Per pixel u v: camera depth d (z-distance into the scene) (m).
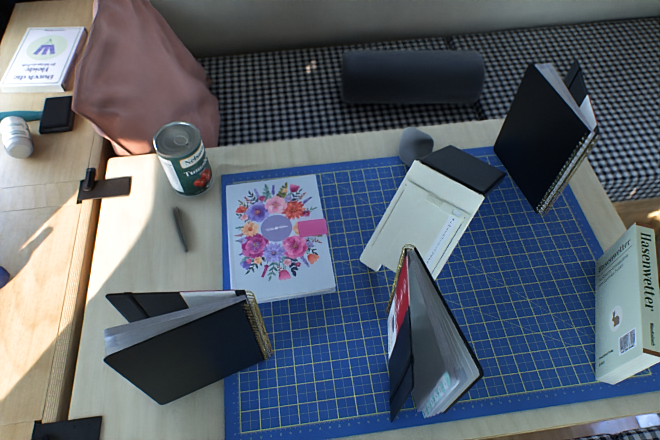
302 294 0.711
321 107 1.268
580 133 0.645
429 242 0.697
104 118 0.804
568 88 0.725
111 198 0.816
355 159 0.862
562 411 0.626
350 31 1.400
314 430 0.611
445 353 0.473
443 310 0.504
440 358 0.478
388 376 0.648
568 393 0.635
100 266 0.744
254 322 0.546
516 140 0.790
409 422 0.616
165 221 0.790
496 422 0.619
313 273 0.713
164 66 0.980
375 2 1.333
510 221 0.784
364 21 1.378
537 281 0.725
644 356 0.550
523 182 0.803
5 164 0.857
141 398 0.636
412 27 1.417
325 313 0.698
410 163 0.824
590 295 0.712
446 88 1.187
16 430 0.615
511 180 0.831
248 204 0.782
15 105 0.940
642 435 0.830
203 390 0.641
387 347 0.670
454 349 0.479
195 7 1.274
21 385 0.645
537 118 0.724
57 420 0.625
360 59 1.184
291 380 0.646
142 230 0.780
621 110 1.258
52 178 0.840
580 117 0.649
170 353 0.520
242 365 0.639
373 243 0.732
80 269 0.741
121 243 0.767
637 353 0.556
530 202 0.799
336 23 1.371
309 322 0.690
